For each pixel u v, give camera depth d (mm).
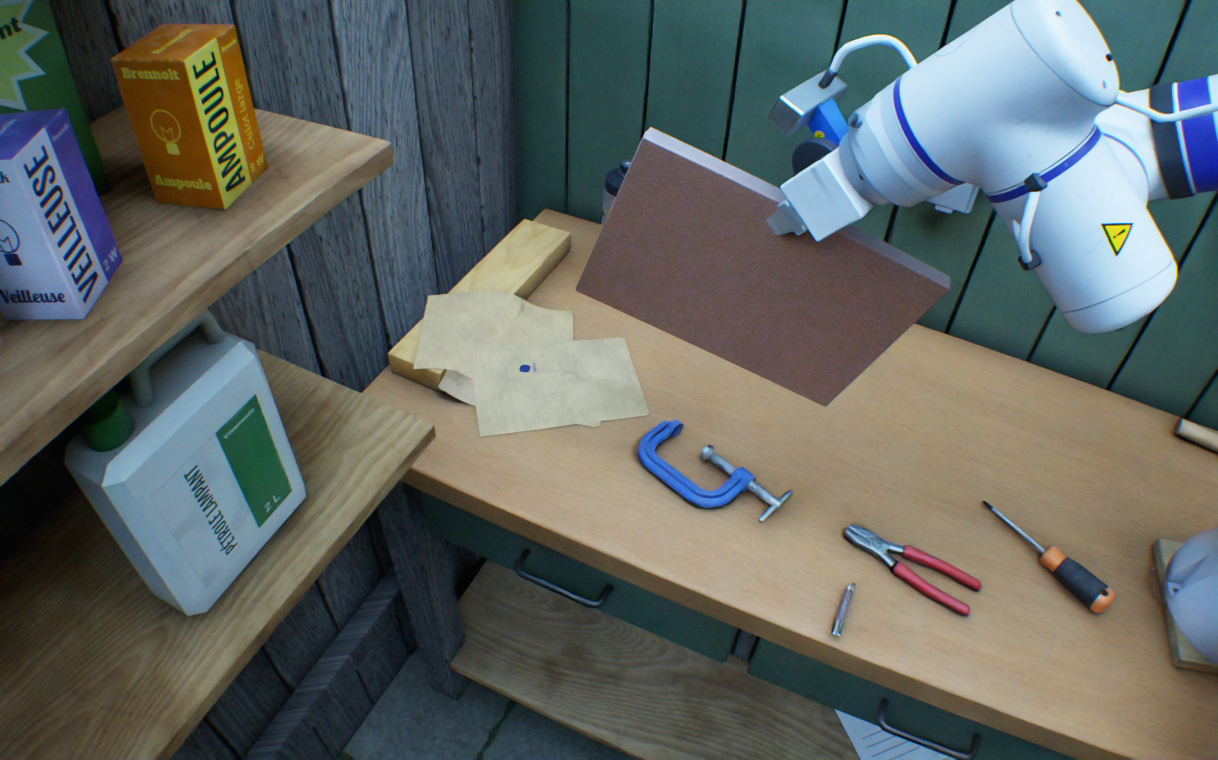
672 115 1233
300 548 736
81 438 549
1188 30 813
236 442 643
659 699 1522
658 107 1235
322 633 1358
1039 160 528
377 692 1650
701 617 983
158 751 589
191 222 537
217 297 506
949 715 886
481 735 1636
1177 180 590
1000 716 807
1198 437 1063
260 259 531
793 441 1072
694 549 949
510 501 992
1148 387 1132
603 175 1367
